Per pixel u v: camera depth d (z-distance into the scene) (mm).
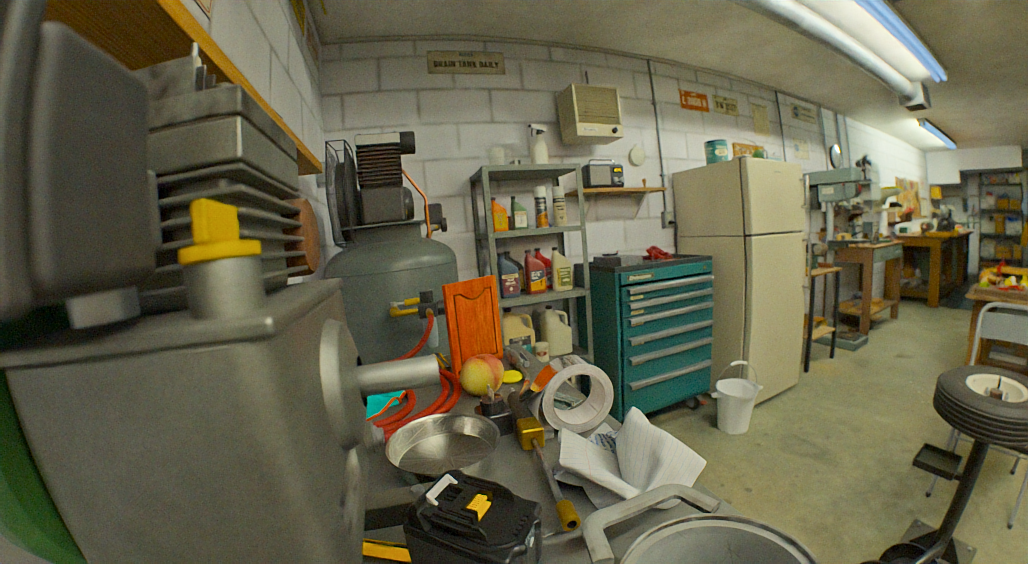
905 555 503
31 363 80
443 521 256
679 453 327
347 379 178
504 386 700
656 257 2067
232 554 112
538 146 1840
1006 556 375
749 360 1843
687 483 316
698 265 1836
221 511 110
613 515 263
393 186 1152
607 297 1802
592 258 2197
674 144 2296
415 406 639
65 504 85
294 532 120
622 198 2216
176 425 103
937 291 2814
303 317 152
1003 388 510
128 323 125
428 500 274
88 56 57
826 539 896
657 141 2254
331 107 1690
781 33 1618
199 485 107
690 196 2148
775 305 1860
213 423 108
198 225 112
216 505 109
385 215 1153
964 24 871
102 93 67
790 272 1879
